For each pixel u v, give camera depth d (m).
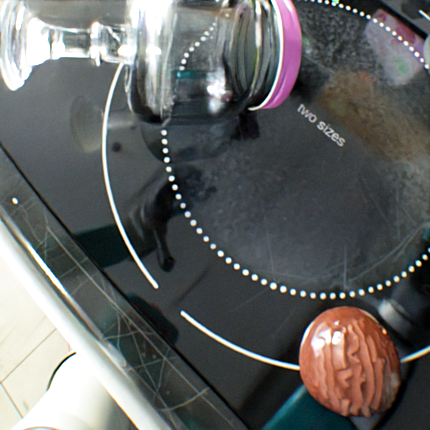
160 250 0.189
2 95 0.235
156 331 0.169
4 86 0.238
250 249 0.187
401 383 0.153
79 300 0.176
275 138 0.216
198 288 0.179
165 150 0.215
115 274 0.183
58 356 0.868
